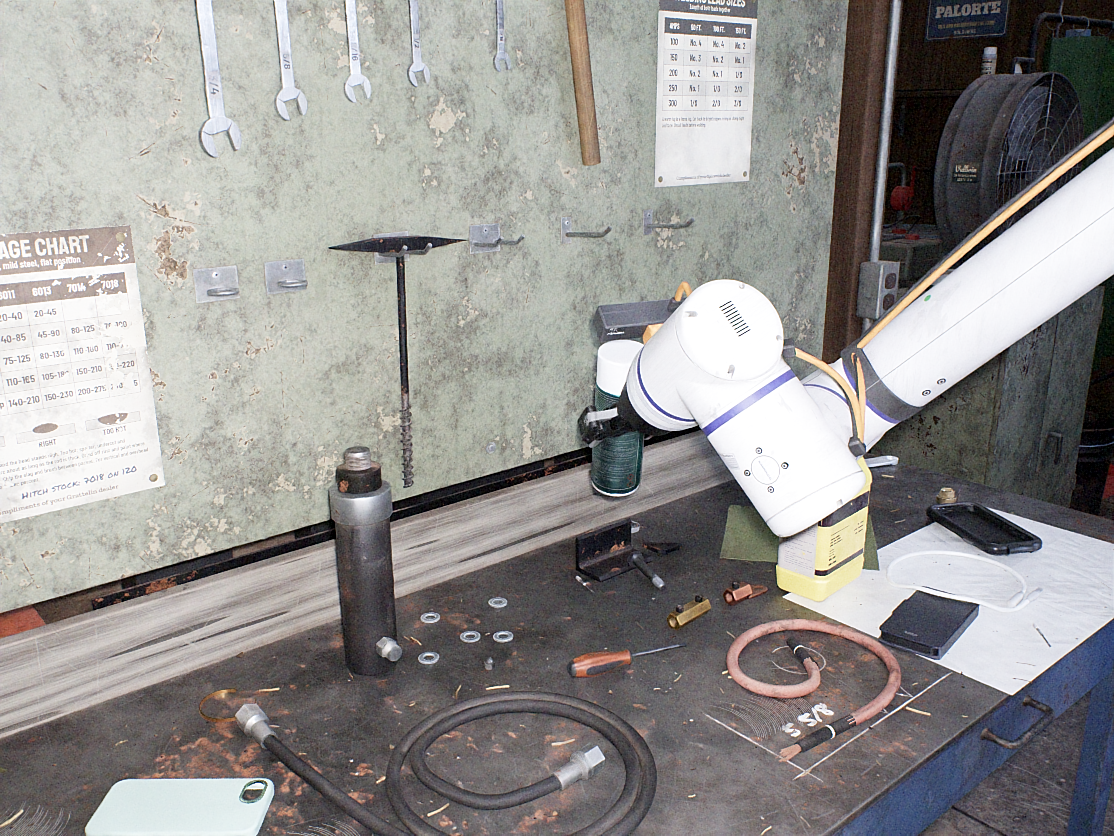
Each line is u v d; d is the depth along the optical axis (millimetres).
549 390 1414
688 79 1451
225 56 1019
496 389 1350
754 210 1617
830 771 944
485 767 955
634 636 1194
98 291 989
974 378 3111
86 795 920
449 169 1224
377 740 998
